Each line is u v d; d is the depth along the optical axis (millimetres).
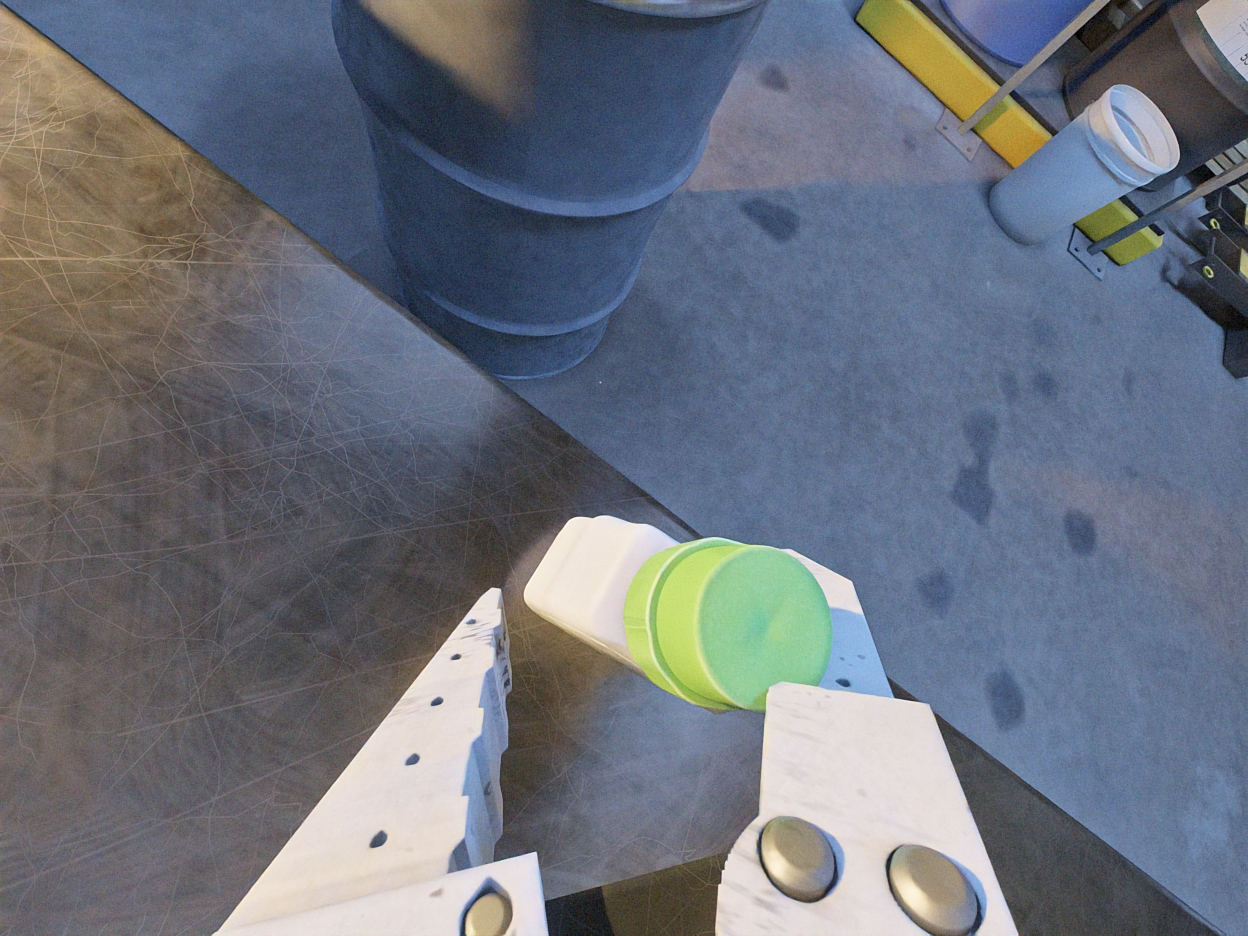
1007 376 1532
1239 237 1970
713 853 121
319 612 109
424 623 115
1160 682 1404
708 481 1122
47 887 87
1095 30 2037
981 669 1225
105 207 116
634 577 77
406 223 697
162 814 93
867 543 1214
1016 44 1651
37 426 102
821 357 1318
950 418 1410
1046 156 1552
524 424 134
